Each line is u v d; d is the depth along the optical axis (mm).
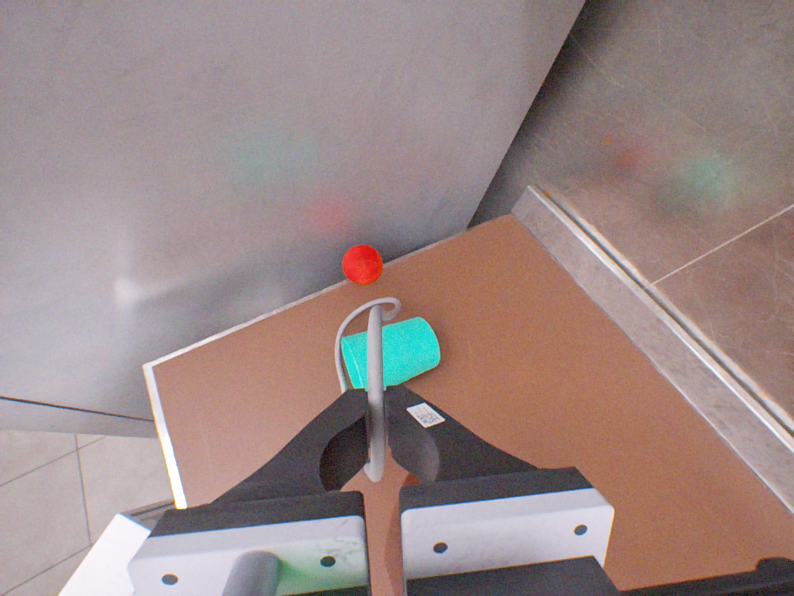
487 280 460
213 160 243
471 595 55
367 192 372
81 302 287
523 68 338
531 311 443
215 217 288
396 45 244
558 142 437
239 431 321
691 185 330
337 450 99
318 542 53
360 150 313
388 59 250
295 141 267
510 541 57
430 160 385
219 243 316
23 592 804
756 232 301
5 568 820
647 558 313
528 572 58
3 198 192
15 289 244
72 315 293
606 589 55
